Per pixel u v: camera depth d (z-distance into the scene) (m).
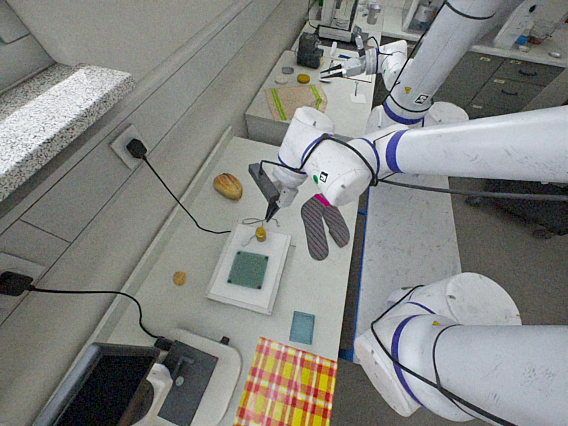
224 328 0.698
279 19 1.459
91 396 0.252
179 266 0.791
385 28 1.985
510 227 2.021
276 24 1.430
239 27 0.919
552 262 1.861
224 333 0.691
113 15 0.483
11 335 0.453
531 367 0.206
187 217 0.895
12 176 0.306
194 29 0.731
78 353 0.619
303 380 0.639
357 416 1.287
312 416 0.599
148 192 0.720
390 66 0.869
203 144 0.962
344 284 0.788
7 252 0.379
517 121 0.258
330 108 1.324
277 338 0.691
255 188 0.988
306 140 0.454
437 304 0.492
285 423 0.589
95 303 0.631
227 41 0.860
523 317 1.620
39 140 0.331
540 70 1.907
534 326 0.239
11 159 0.310
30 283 0.396
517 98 2.120
